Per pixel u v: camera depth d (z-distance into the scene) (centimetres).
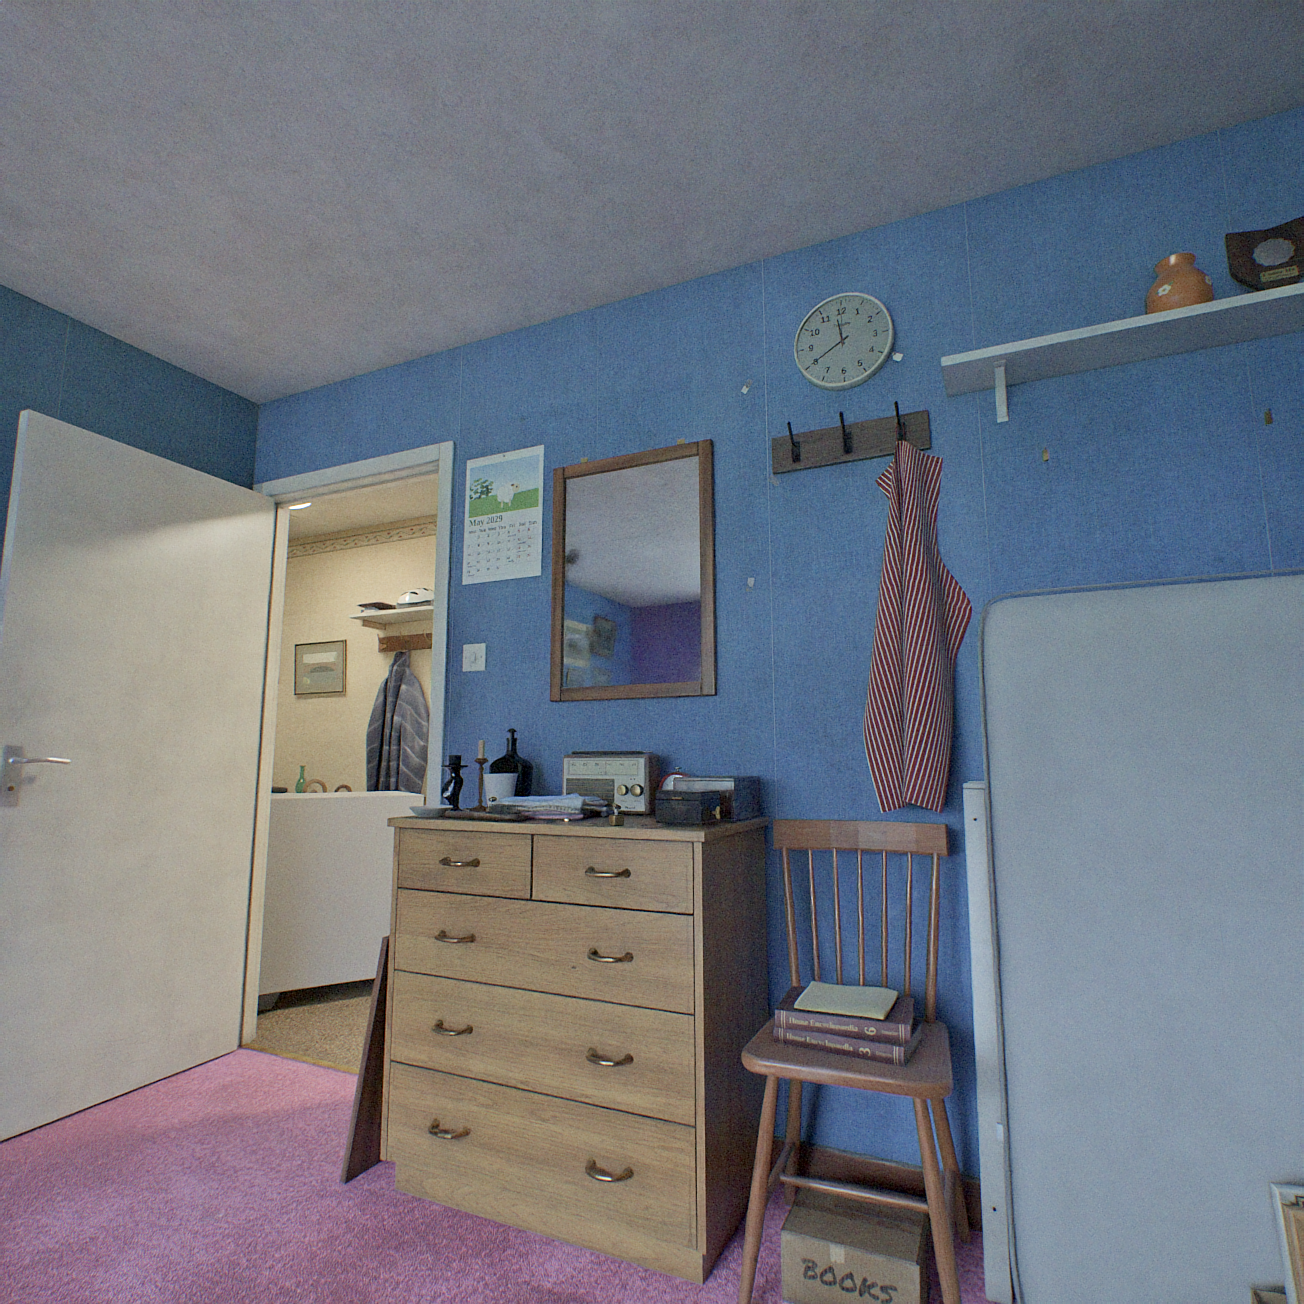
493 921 174.8
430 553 442.0
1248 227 167.4
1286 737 141.4
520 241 209.8
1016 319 185.9
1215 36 149.8
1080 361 173.4
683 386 223.4
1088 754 154.1
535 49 152.8
